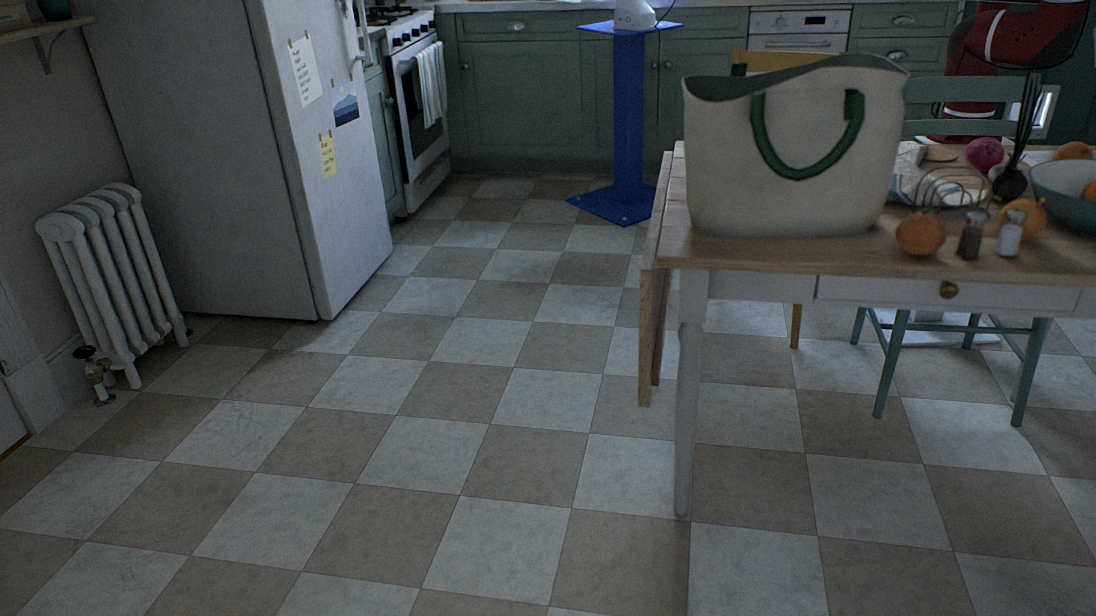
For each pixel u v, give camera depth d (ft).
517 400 7.512
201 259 8.795
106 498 6.549
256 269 8.703
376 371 8.099
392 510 6.249
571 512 6.128
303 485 6.571
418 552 5.835
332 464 6.797
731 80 5.056
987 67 6.938
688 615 5.213
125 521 6.290
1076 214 4.517
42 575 5.818
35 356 7.344
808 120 4.524
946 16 10.757
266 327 9.061
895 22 10.848
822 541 5.732
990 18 6.559
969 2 12.263
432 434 7.104
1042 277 4.267
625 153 11.429
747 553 5.666
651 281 4.790
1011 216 4.334
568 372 7.901
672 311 8.917
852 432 6.830
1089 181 5.008
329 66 8.430
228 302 9.042
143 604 5.527
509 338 8.561
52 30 6.757
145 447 7.146
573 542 5.846
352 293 9.320
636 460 6.642
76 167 7.773
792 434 6.847
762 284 4.908
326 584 5.605
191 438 7.233
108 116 8.151
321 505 6.342
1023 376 6.553
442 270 10.199
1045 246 4.545
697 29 11.525
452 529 6.028
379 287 9.846
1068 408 6.977
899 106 4.464
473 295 9.520
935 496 6.084
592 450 6.789
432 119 11.531
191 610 5.458
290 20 7.594
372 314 9.215
